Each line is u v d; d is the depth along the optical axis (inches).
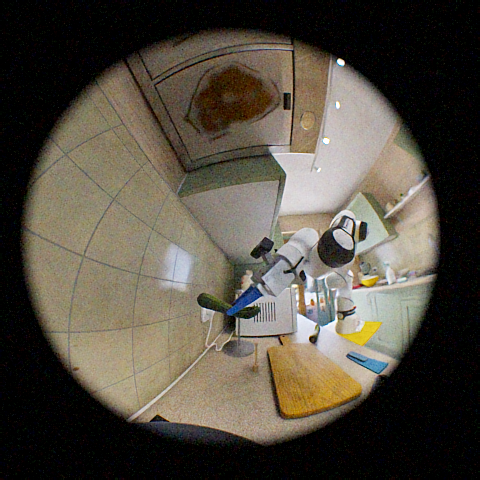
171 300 8.56
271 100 5.22
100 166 2.95
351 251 5.80
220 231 19.02
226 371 7.30
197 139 9.29
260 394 3.72
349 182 39.59
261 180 9.65
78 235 2.28
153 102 4.44
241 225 17.24
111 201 4.12
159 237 8.43
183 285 10.91
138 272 5.87
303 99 4.28
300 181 48.12
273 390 3.91
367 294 24.87
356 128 14.65
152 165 7.19
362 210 34.50
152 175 7.38
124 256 4.99
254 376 6.24
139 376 2.50
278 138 8.88
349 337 8.77
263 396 3.44
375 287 20.97
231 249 27.29
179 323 8.66
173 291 9.14
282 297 19.22
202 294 9.62
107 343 2.15
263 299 20.01
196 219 15.83
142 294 5.76
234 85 4.23
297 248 10.50
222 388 4.69
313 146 8.63
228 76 3.44
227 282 30.52
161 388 3.10
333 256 6.70
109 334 2.53
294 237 11.97
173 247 10.24
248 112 6.64
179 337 7.92
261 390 4.17
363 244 35.84
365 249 34.74
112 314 3.22
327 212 68.23
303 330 15.45
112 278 3.91
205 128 8.19
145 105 4.36
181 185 11.92
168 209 9.79
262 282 9.06
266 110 6.25
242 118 7.27
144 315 5.34
